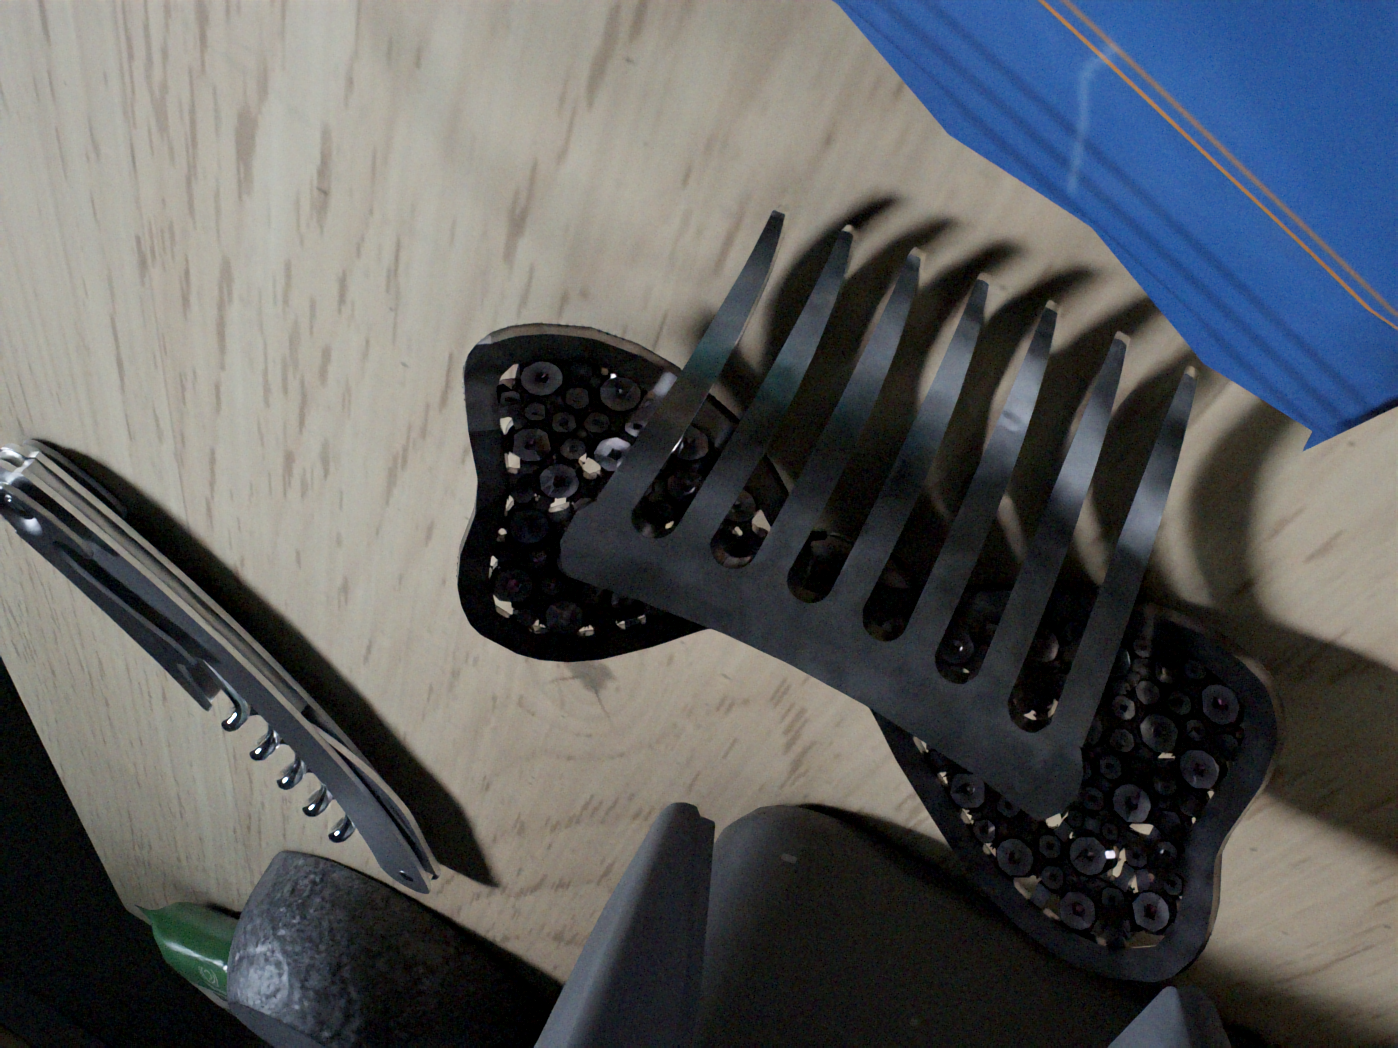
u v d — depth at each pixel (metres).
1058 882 0.138
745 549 0.141
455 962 0.323
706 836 0.087
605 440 0.135
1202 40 0.067
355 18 0.119
